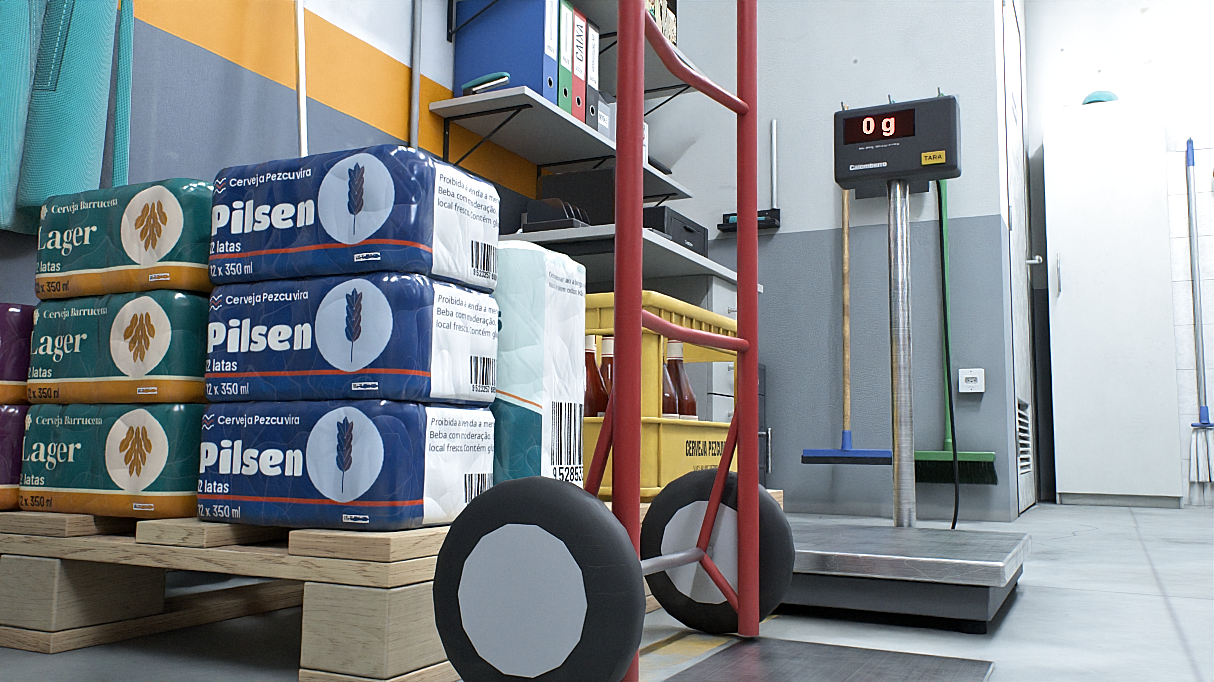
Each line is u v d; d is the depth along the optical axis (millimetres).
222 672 969
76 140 1550
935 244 3300
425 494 952
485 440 1041
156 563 987
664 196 3469
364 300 931
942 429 3229
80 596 1076
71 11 1583
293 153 2163
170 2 1891
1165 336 4105
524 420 1130
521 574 805
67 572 1064
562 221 2401
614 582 772
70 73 1562
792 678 944
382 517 905
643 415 1428
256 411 979
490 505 829
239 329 1003
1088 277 4258
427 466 956
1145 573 1858
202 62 1952
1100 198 4269
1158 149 4189
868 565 1253
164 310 1057
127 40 1765
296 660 1024
